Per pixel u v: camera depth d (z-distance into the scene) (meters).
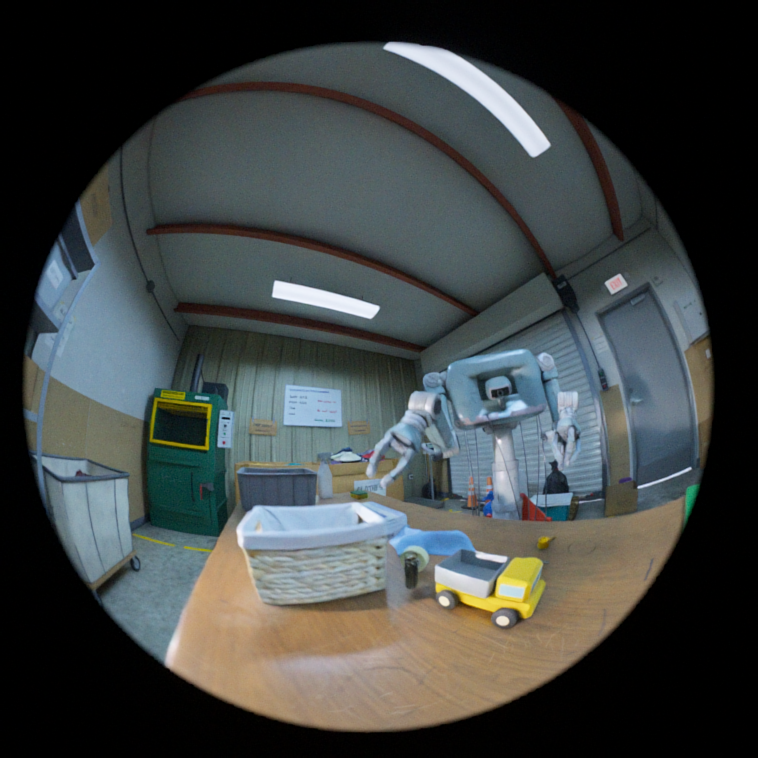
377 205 1.243
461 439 2.989
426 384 0.870
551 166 0.460
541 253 1.338
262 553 0.196
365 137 0.655
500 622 0.089
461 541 0.340
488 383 0.717
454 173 0.898
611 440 1.033
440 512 0.617
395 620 0.151
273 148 0.622
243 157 0.609
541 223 1.096
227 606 0.127
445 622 0.129
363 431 3.277
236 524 0.475
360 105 0.358
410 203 1.215
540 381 0.634
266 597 0.167
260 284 1.939
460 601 0.166
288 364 3.050
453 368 0.802
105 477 0.352
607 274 0.963
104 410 0.671
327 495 0.976
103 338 0.601
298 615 0.154
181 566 0.656
